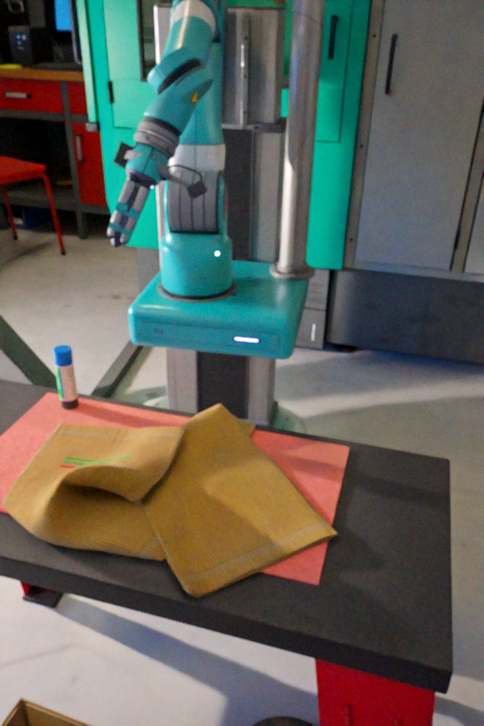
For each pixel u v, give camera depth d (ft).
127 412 2.950
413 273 6.849
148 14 11.222
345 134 6.281
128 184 2.744
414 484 2.541
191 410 4.936
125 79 6.635
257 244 4.174
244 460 2.621
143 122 2.774
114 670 3.946
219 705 3.759
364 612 1.990
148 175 2.745
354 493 2.486
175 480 2.493
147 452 2.589
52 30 11.104
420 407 6.683
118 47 6.501
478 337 7.054
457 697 3.838
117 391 6.858
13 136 11.694
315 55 3.372
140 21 6.327
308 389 6.967
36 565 2.141
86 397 3.075
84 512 2.298
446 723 3.697
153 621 4.264
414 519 2.363
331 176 6.510
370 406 6.682
